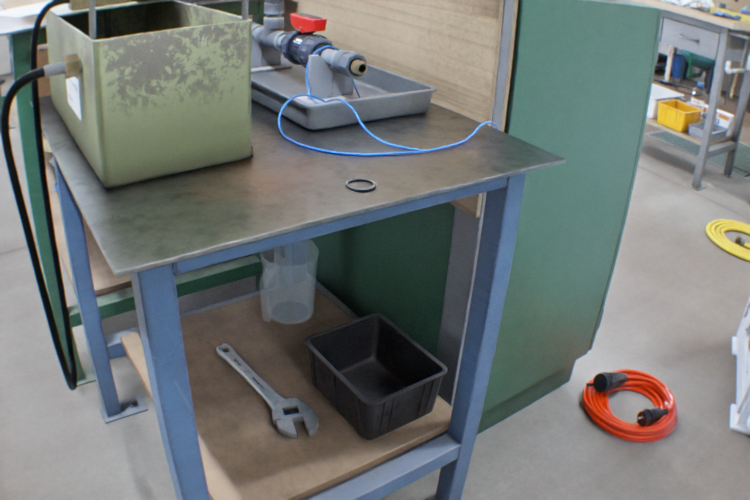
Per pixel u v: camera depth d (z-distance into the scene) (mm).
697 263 2104
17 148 2842
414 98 935
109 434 1273
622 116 1162
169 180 697
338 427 1066
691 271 2049
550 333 1329
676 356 1612
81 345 1539
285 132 856
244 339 1271
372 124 903
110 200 645
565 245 1217
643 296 1892
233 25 672
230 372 1177
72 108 771
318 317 1355
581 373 1550
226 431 1037
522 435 1352
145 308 596
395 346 1171
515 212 873
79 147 789
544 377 1403
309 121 855
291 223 615
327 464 987
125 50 611
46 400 1338
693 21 2527
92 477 1155
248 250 641
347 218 700
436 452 1044
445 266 1195
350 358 1201
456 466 1092
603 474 1237
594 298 1390
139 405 1361
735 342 1653
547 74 980
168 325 620
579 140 1104
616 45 1061
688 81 5320
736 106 4647
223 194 668
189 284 1492
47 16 894
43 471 1144
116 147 652
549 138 1049
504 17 874
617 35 1052
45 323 1606
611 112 1133
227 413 1077
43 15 804
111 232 582
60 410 1316
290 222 617
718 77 2504
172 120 679
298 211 640
